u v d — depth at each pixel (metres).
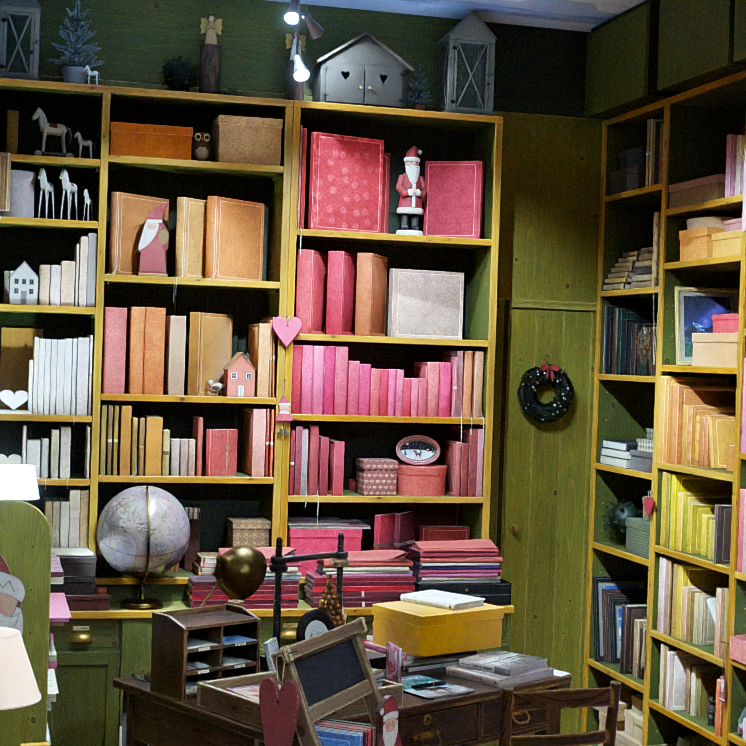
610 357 6.517
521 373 6.539
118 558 5.565
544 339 6.565
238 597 4.742
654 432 5.993
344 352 6.011
